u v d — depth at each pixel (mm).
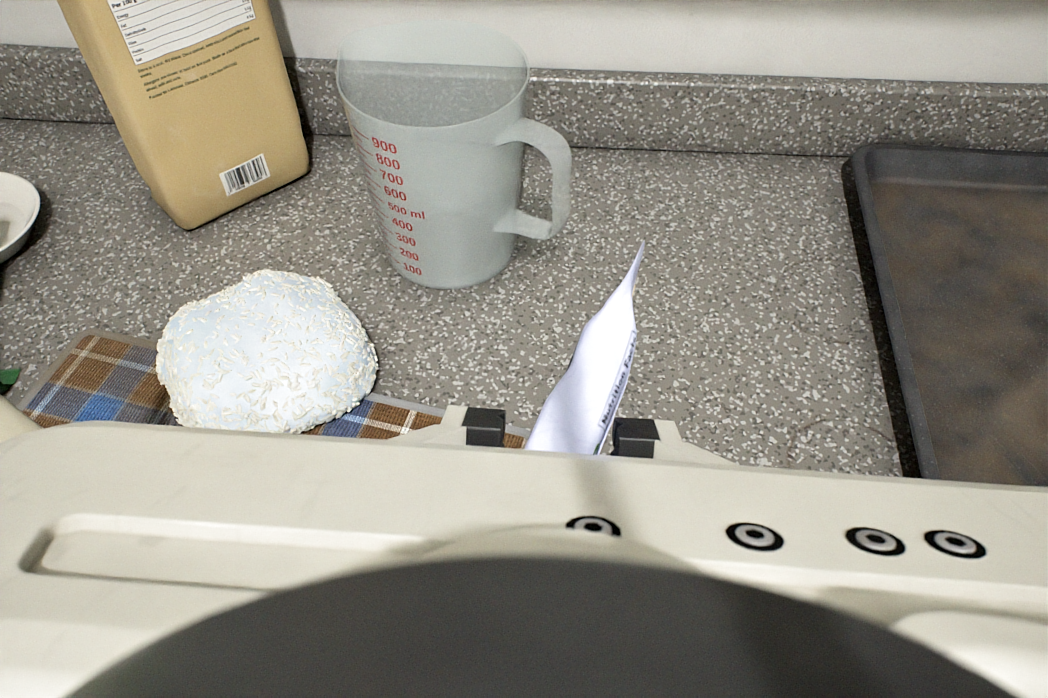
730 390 477
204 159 537
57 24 605
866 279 534
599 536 86
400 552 112
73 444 136
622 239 562
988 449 447
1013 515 128
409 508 120
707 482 134
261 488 124
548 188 598
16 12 601
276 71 537
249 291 465
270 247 560
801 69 579
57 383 481
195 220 564
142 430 144
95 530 114
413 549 112
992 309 513
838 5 541
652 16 558
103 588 96
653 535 115
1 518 111
